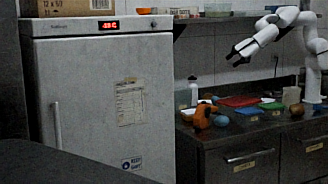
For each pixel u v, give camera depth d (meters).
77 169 0.731
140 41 1.582
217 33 2.566
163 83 1.671
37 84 1.419
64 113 1.481
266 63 2.828
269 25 2.011
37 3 1.531
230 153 1.854
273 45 2.829
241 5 2.621
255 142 1.922
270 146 1.980
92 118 1.541
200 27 2.492
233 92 2.670
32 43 1.394
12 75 1.251
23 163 0.714
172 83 1.694
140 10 1.694
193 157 1.851
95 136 1.561
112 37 1.521
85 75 1.495
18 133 1.294
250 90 2.744
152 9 2.246
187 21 2.124
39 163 0.714
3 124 1.265
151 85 1.644
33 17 1.599
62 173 0.675
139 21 1.568
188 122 2.067
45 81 1.424
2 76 1.237
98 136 1.568
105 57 1.521
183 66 2.482
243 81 2.751
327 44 2.271
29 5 1.619
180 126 1.999
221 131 1.901
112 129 1.593
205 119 1.951
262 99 2.369
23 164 0.709
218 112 2.253
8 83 1.250
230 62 2.663
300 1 2.634
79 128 1.522
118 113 1.592
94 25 1.480
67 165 0.748
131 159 1.662
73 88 1.481
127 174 0.715
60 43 1.426
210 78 2.605
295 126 2.027
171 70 1.679
